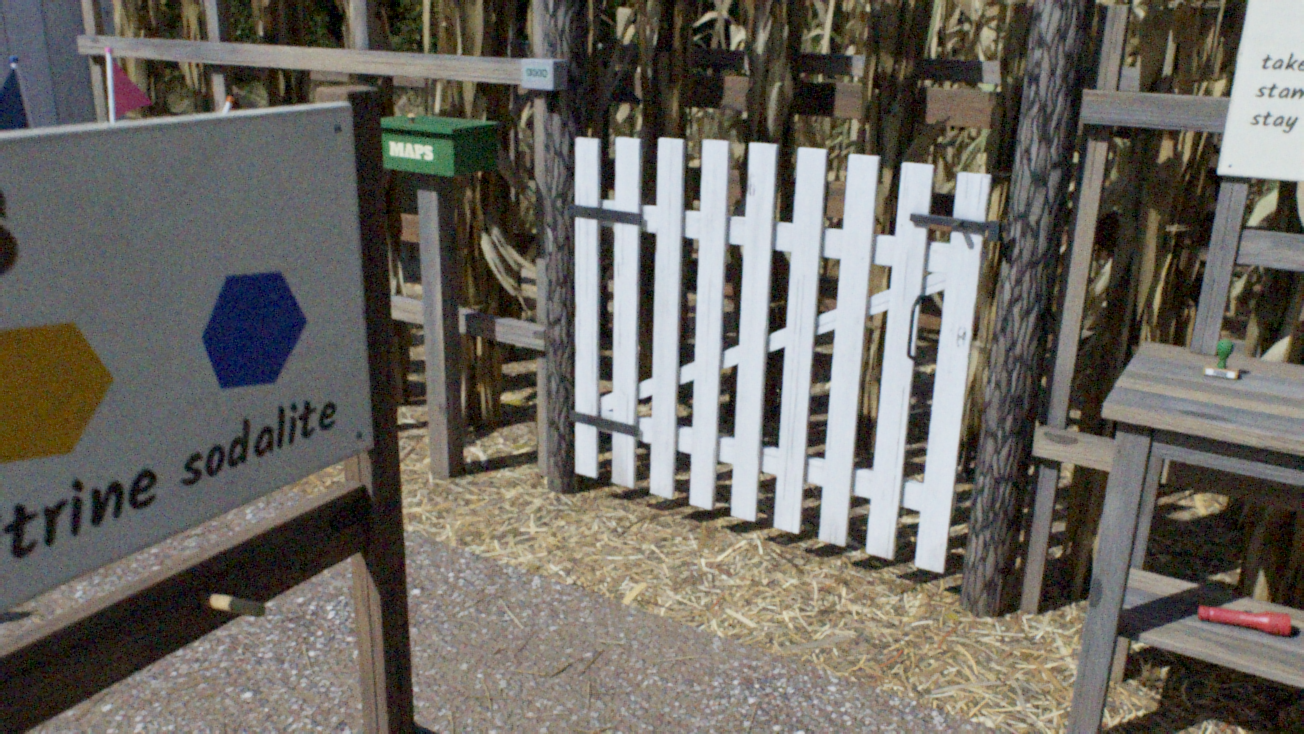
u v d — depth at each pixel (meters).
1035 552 2.836
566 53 3.094
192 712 2.428
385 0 3.846
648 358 4.307
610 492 3.549
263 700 2.473
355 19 3.560
